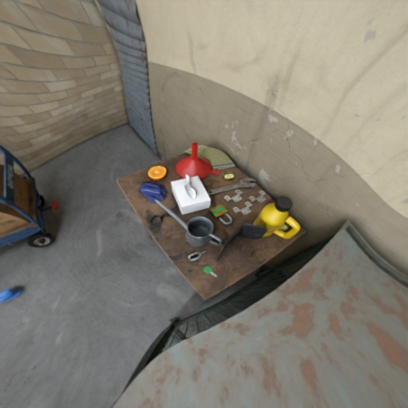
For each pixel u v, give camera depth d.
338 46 0.317
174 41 0.705
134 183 0.830
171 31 0.680
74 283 1.159
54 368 0.905
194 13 0.542
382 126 0.325
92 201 1.628
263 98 0.594
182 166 0.856
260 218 0.653
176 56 0.776
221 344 0.311
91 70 1.400
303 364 0.298
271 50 0.419
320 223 0.693
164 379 0.276
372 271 0.416
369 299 0.373
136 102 1.629
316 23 0.328
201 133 1.066
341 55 0.318
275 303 0.378
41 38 1.171
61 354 0.926
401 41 0.276
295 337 0.321
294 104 0.511
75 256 1.304
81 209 1.569
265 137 0.708
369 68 0.301
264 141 0.724
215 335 0.326
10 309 1.038
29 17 1.125
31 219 0.964
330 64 0.337
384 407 0.293
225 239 0.709
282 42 0.385
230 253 0.679
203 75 0.745
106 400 0.853
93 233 1.451
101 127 2.116
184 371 0.281
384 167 0.364
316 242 0.760
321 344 0.316
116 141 2.108
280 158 0.706
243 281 1.320
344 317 0.347
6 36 1.134
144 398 0.267
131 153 1.996
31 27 1.142
